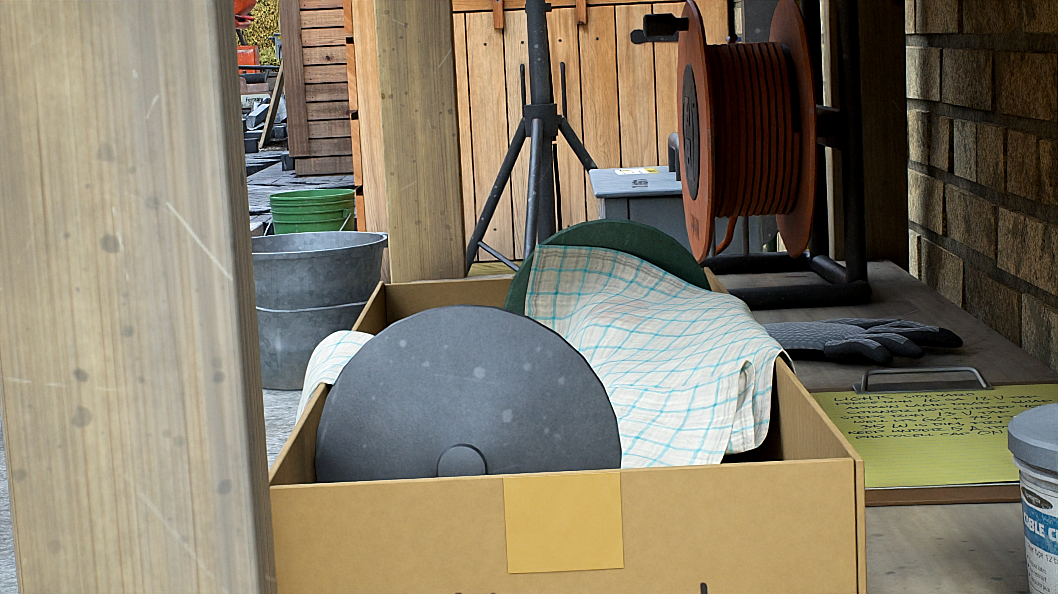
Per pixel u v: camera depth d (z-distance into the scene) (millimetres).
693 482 708
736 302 1116
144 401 614
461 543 712
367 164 4093
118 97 598
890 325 1451
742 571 714
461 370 805
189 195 602
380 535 711
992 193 1712
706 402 953
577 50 4042
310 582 714
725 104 1712
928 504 989
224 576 623
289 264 2857
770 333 1451
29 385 613
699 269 1178
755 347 976
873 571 875
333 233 3130
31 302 609
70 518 621
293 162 8175
